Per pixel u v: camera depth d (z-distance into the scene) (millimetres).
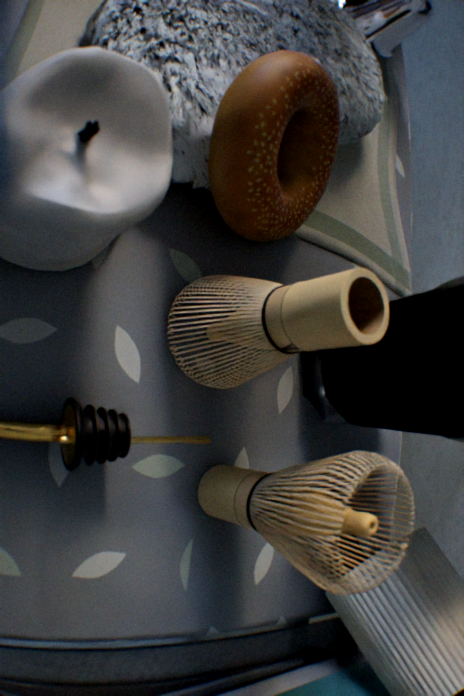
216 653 261
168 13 226
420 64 610
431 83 590
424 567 252
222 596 255
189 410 254
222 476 244
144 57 218
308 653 302
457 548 445
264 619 270
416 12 337
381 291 187
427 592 241
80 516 216
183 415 252
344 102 301
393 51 406
